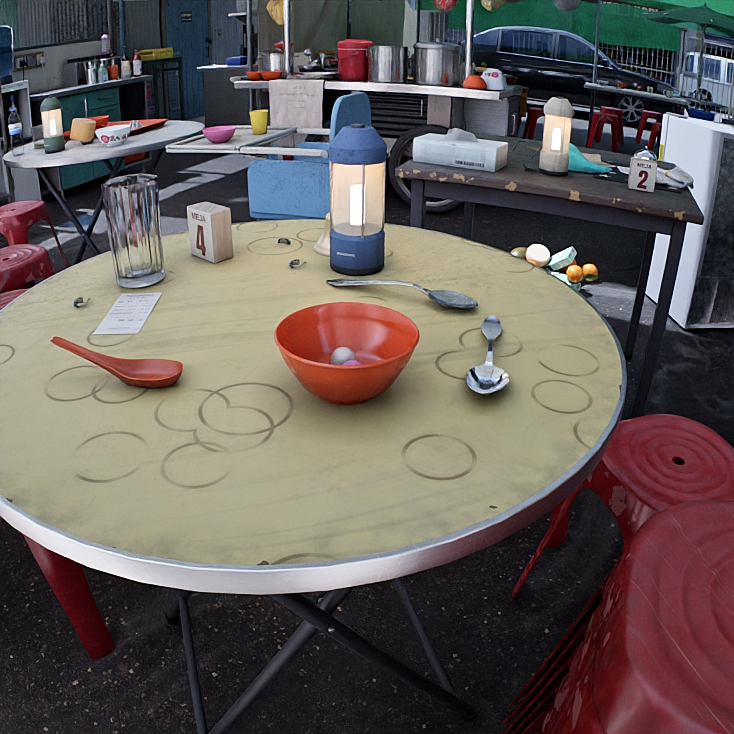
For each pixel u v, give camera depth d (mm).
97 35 6121
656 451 978
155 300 774
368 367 515
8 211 2374
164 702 1017
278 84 3671
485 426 544
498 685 1068
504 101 3576
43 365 630
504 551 1383
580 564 1336
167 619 1174
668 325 2449
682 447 984
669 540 471
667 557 456
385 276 847
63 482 465
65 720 951
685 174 1553
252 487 471
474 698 1045
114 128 1982
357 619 1217
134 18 6565
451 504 457
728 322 2384
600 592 575
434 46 3368
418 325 717
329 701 1043
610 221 1379
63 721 948
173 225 3566
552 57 8893
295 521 440
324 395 551
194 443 518
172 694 1035
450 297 773
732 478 909
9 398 571
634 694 359
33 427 529
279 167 1771
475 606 1244
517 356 655
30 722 933
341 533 430
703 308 2340
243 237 996
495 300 783
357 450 514
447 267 881
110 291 806
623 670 377
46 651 1085
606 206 1332
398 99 3554
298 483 476
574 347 675
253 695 813
